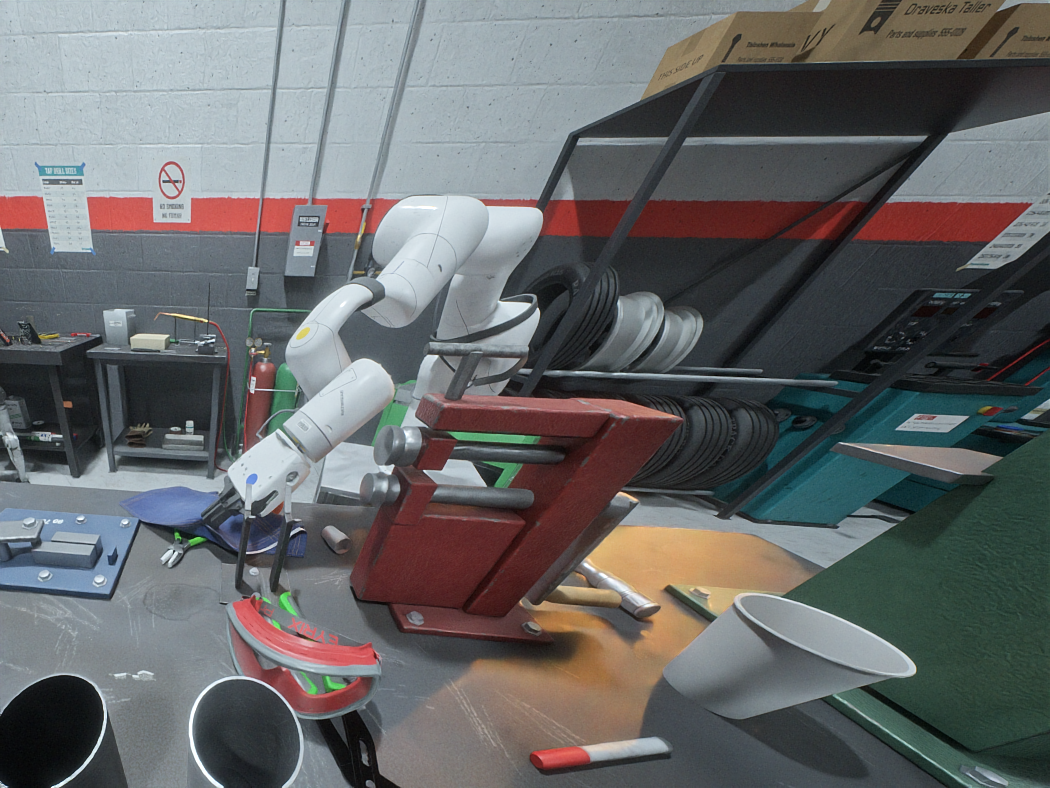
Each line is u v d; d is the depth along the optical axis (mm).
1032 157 1720
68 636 405
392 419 1967
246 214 2149
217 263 2311
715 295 2150
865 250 1969
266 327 2505
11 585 458
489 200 2004
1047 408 2172
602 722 336
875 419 1872
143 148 2022
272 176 2036
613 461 299
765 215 1928
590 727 332
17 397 2748
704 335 2274
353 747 306
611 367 2000
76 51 1831
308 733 322
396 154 1934
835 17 1317
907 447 357
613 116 1601
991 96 1367
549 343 1832
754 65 1246
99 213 2218
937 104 1431
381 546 393
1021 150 1711
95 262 2377
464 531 366
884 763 312
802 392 2115
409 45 1711
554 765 296
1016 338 2126
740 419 2065
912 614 333
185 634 411
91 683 205
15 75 1903
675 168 1860
